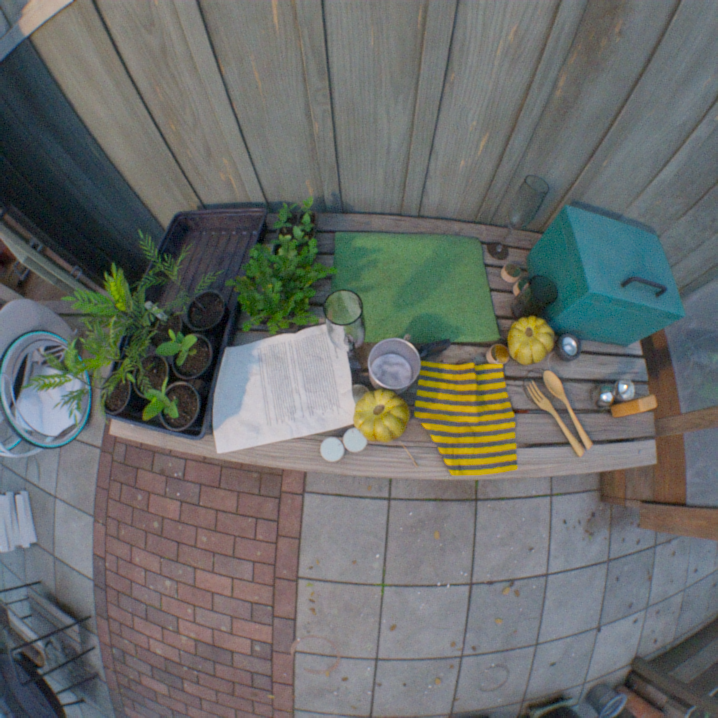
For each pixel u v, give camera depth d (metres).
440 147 0.527
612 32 0.218
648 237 0.460
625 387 0.473
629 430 0.508
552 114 0.403
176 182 0.609
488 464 0.496
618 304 0.423
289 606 1.019
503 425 0.515
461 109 0.438
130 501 1.148
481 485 1.203
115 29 0.231
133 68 0.318
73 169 0.504
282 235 0.620
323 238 0.671
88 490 1.148
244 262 0.650
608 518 1.106
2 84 0.196
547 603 0.983
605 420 0.519
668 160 0.392
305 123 0.490
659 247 0.452
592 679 0.767
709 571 0.875
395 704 0.823
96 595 0.937
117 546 1.058
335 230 0.680
